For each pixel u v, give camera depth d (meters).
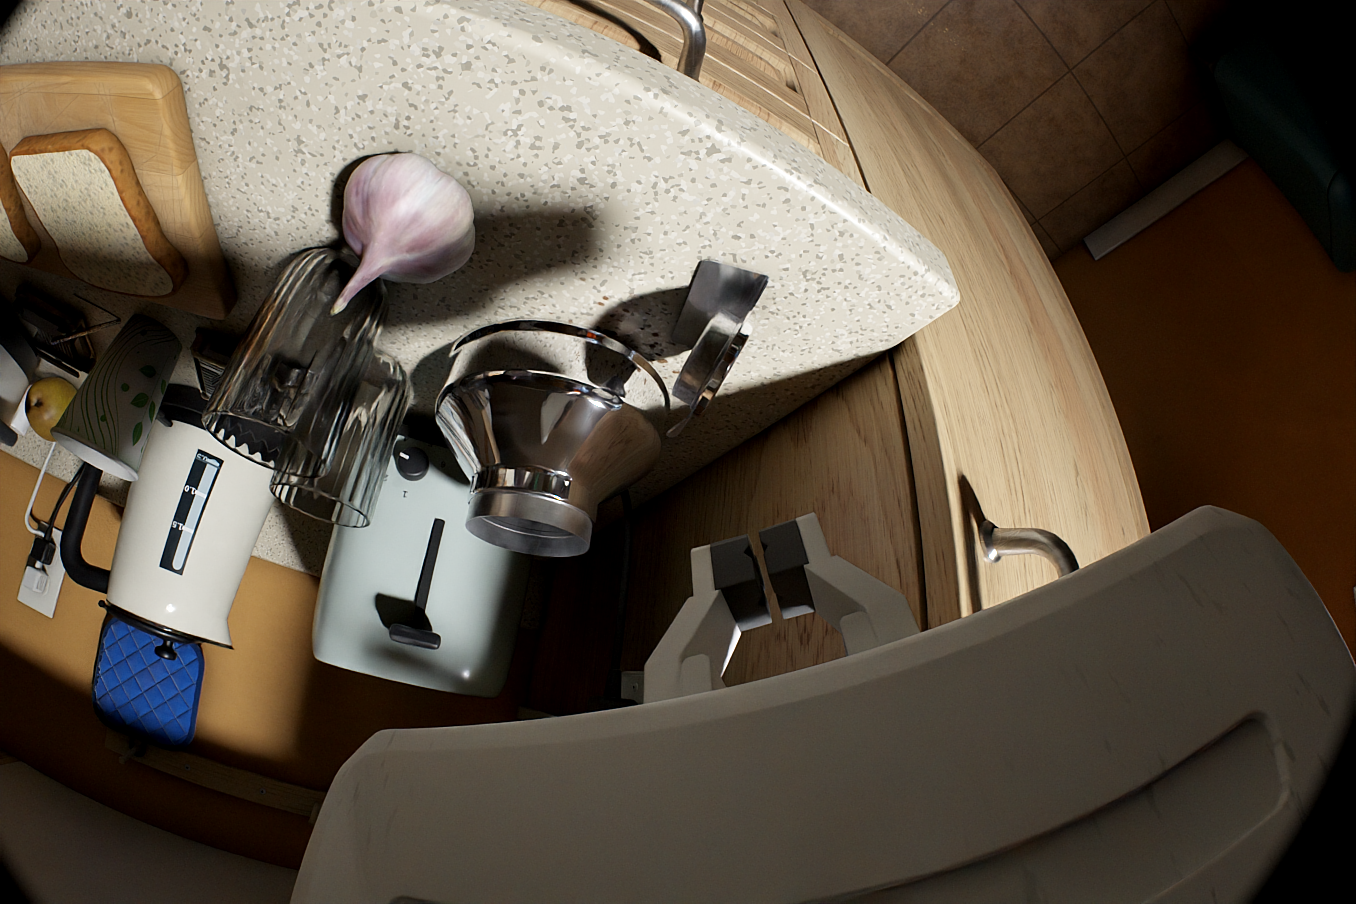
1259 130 0.386
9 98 0.081
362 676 0.549
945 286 0.206
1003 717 0.055
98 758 0.326
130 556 0.300
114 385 0.236
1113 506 0.372
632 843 0.063
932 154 0.498
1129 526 0.394
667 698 0.091
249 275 0.233
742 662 0.288
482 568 0.350
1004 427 0.274
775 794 0.062
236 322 0.273
